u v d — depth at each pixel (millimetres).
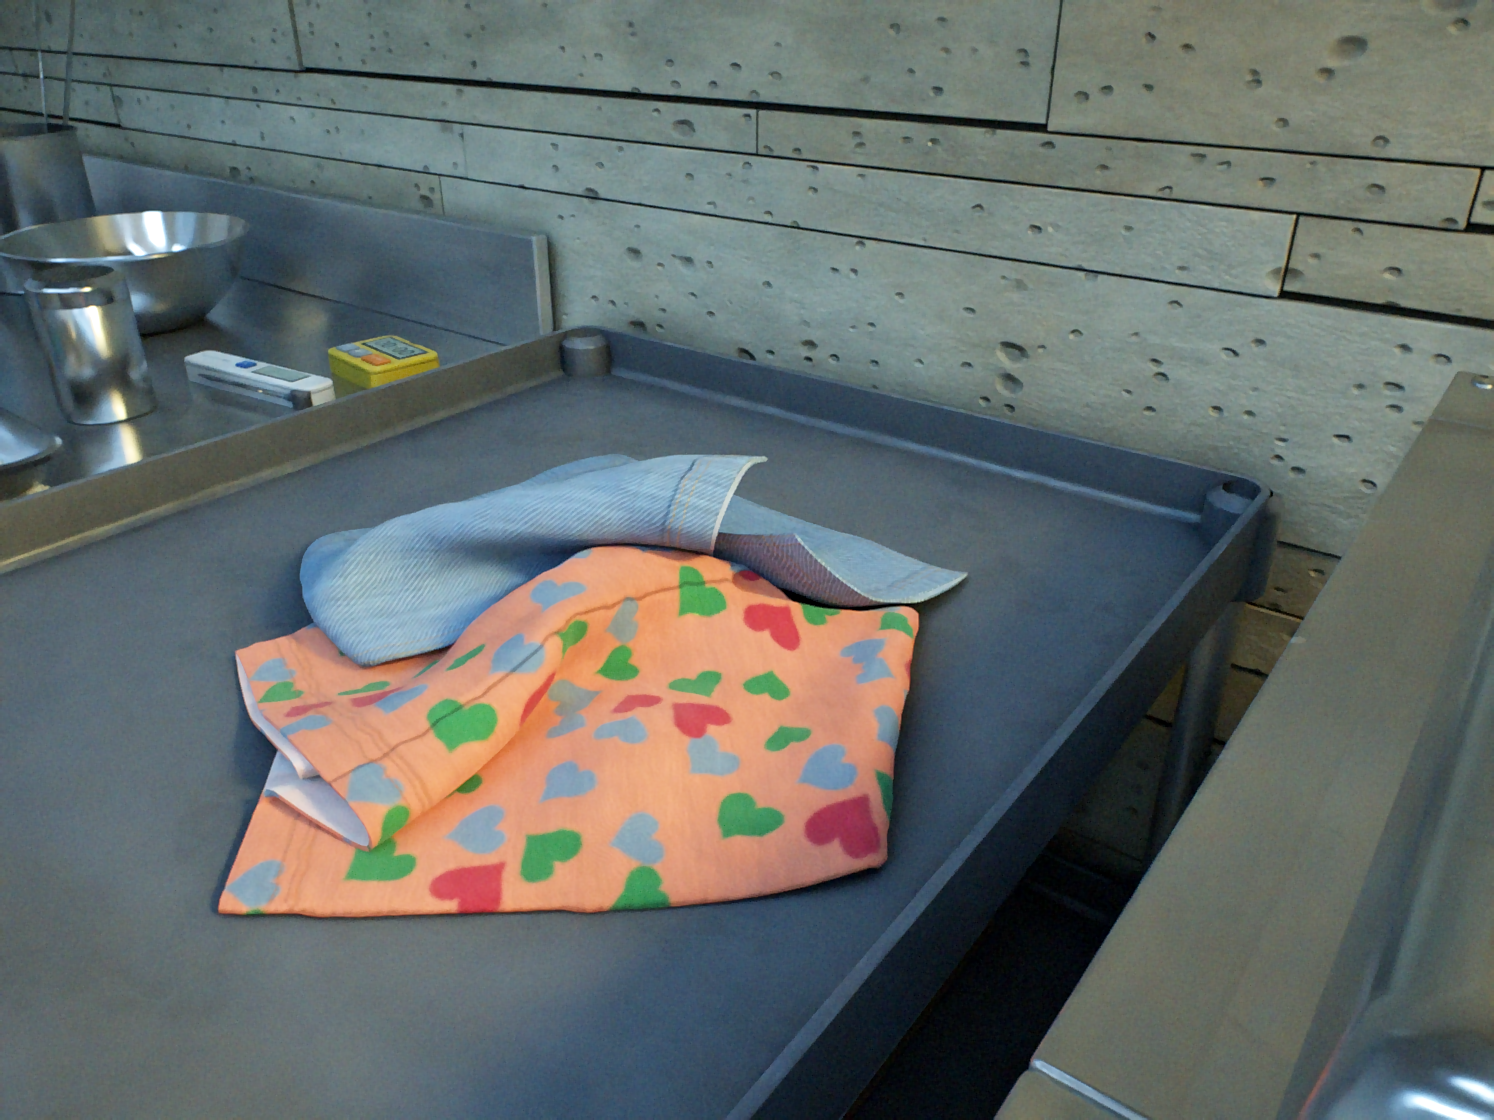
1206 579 542
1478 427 448
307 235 1104
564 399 849
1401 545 356
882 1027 342
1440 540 359
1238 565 599
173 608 570
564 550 524
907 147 713
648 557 501
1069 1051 189
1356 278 590
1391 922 175
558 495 497
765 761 441
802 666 500
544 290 940
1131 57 615
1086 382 700
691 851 402
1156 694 524
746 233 813
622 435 783
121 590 586
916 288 747
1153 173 630
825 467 733
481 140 939
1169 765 712
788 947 372
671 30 789
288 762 455
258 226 1150
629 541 501
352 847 407
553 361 893
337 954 369
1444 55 532
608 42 826
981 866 377
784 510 674
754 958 368
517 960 367
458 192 982
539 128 896
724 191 809
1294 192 591
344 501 685
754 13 745
